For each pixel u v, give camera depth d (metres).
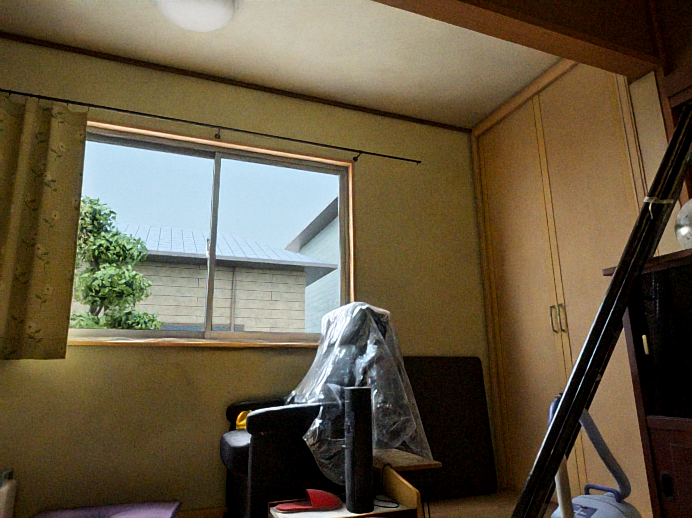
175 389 2.331
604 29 2.052
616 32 2.080
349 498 1.596
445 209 3.193
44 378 2.144
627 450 2.143
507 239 3.005
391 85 2.889
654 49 2.157
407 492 1.647
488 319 3.079
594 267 2.383
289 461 1.811
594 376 1.168
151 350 2.332
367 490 1.594
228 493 2.229
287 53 2.591
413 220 3.077
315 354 2.631
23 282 2.165
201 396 2.367
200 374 2.389
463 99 3.045
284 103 2.928
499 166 3.135
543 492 1.169
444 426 2.754
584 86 2.530
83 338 2.277
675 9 2.120
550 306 2.595
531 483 1.185
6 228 2.181
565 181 2.601
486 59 2.660
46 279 2.155
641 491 2.068
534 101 2.869
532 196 2.828
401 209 3.063
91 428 2.166
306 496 1.687
